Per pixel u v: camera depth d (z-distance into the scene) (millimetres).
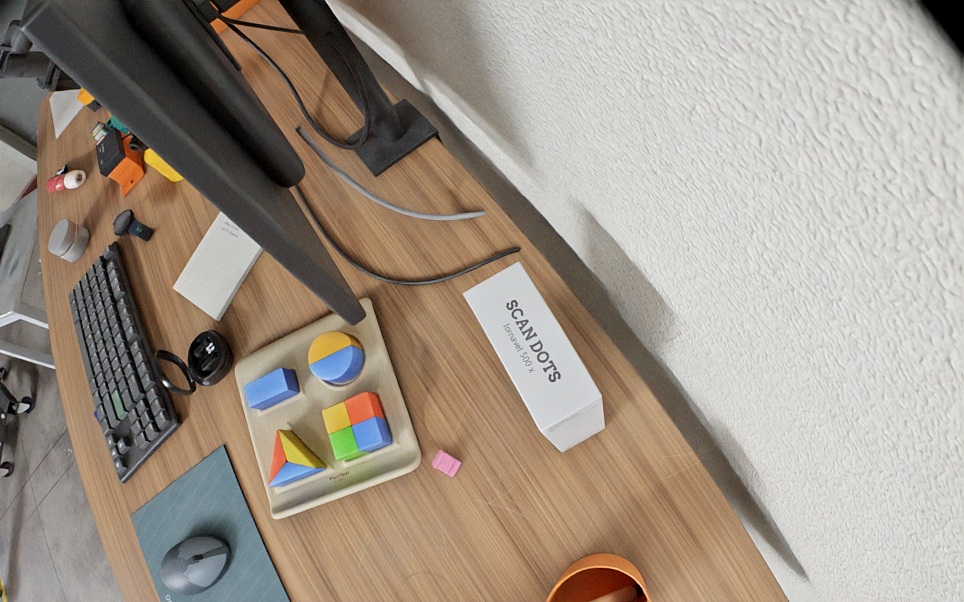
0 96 1598
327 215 606
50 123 942
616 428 480
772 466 363
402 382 543
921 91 72
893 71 76
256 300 613
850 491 246
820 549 347
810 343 210
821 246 158
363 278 577
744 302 253
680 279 320
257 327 605
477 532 498
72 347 714
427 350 542
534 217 593
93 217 764
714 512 443
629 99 214
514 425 506
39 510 1707
